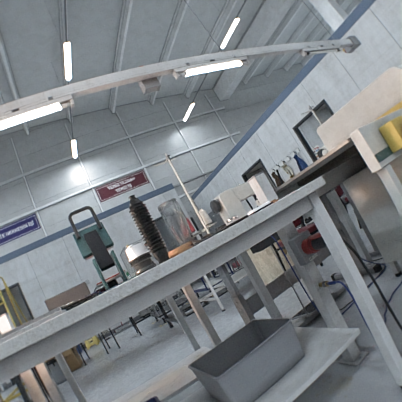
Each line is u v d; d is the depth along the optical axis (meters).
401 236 1.561
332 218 2.184
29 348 0.549
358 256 0.988
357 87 4.747
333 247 0.909
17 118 1.391
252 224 0.786
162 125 12.844
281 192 1.555
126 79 1.678
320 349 0.997
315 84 5.465
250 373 0.911
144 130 12.469
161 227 10.826
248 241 0.808
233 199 1.996
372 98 1.455
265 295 1.412
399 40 3.820
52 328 0.549
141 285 0.642
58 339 0.576
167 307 5.376
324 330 1.126
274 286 1.804
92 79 1.599
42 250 6.912
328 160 1.258
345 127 1.676
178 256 0.692
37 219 9.919
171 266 0.678
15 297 8.818
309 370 0.901
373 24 4.033
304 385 0.841
